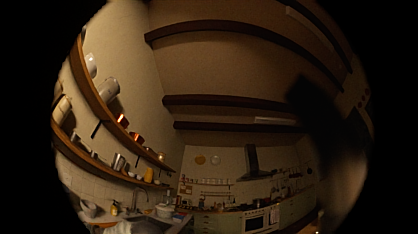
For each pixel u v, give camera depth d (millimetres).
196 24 567
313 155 1768
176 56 971
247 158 2507
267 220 1077
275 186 2029
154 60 958
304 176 1943
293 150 2770
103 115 324
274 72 1051
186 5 398
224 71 1156
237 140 2588
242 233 957
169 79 1247
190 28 601
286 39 532
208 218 1240
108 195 277
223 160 2668
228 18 565
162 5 317
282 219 978
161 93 1358
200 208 1571
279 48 745
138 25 370
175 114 1863
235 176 2349
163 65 1054
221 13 515
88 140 231
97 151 311
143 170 912
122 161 501
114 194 351
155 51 860
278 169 2374
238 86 1329
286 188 1910
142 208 650
